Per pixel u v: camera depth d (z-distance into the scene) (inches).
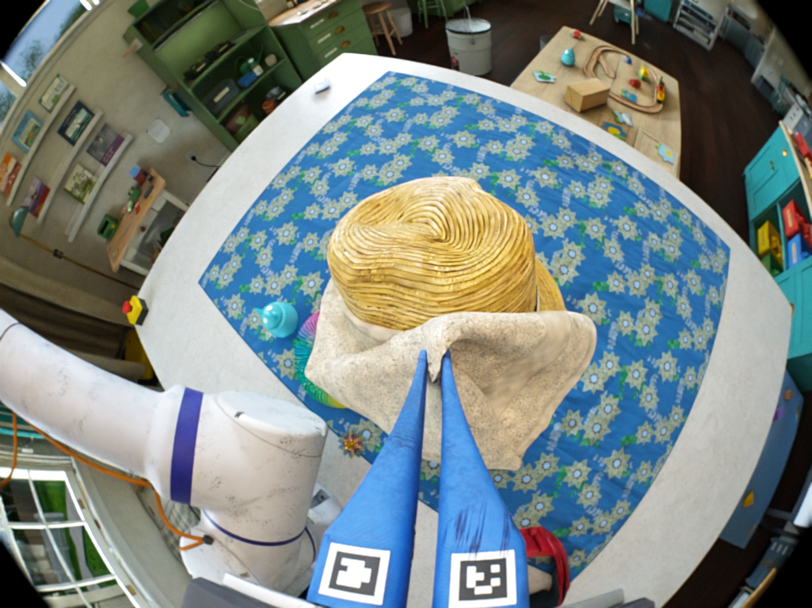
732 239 16.72
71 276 45.30
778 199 23.87
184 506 33.56
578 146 22.92
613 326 18.50
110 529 22.99
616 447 16.07
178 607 19.53
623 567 12.24
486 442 6.42
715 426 13.53
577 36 39.63
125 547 22.55
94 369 8.40
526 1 83.53
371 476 3.14
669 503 13.02
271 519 10.45
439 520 2.66
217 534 9.54
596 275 19.75
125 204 54.21
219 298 26.36
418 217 8.20
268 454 10.86
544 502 16.24
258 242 27.01
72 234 39.70
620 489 14.94
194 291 27.59
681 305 17.28
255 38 53.19
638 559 12.03
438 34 80.18
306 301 24.06
